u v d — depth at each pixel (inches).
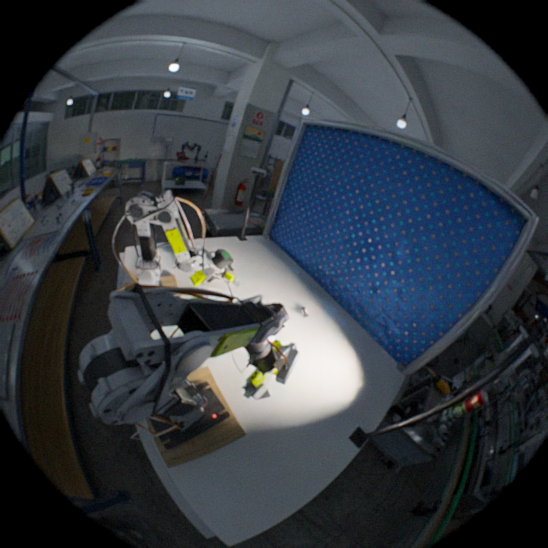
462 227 17.59
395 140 21.53
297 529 13.24
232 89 116.36
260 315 12.11
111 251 68.13
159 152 159.50
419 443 23.69
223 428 14.06
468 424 19.90
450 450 16.33
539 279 79.09
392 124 117.47
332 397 21.03
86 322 38.44
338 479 27.66
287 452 13.90
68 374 23.04
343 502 20.84
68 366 24.64
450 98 35.91
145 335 4.07
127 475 13.37
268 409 17.83
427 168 19.52
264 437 14.89
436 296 22.55
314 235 41.05
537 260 57.12
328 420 18.12
